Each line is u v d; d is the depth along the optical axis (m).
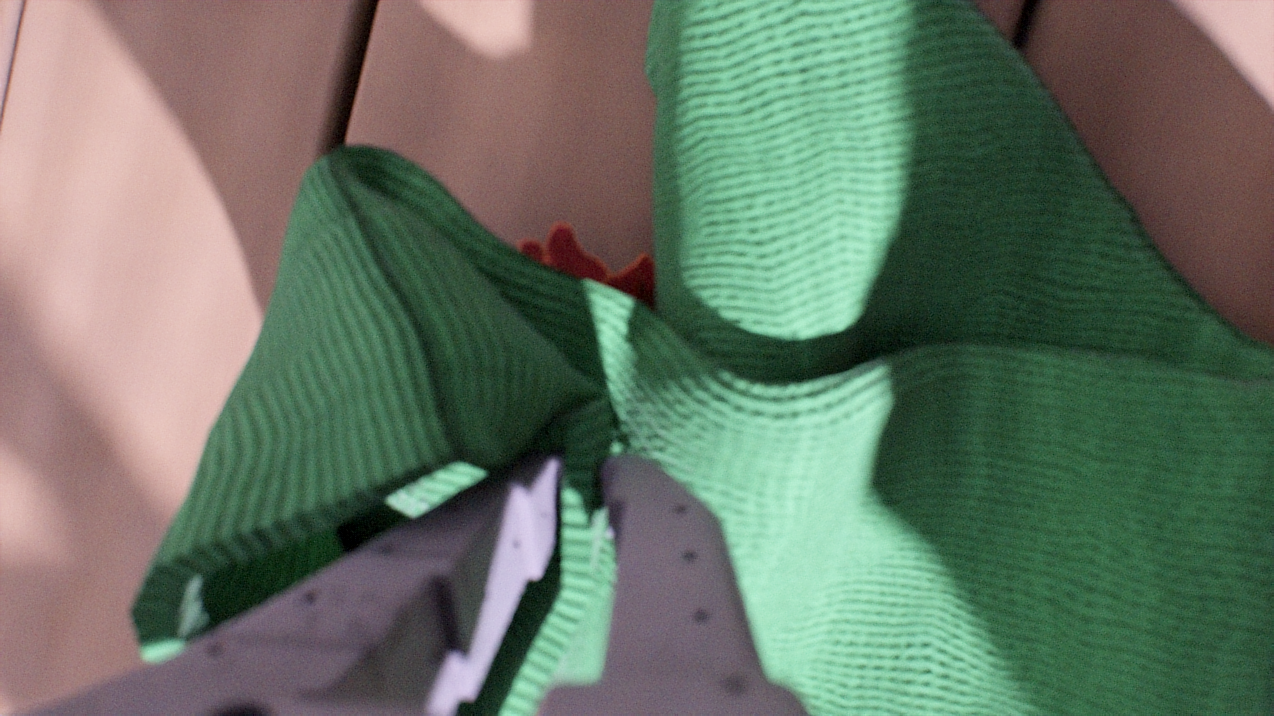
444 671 0.085
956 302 0.134
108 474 0.194
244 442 0.097
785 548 0.119
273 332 0.115
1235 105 0.136
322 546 0.126
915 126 0.118
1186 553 0.112
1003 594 0.130
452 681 0.087
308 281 0.110
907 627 0.136
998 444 0.130
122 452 0.193
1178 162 0.139
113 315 0.193
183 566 0.086
